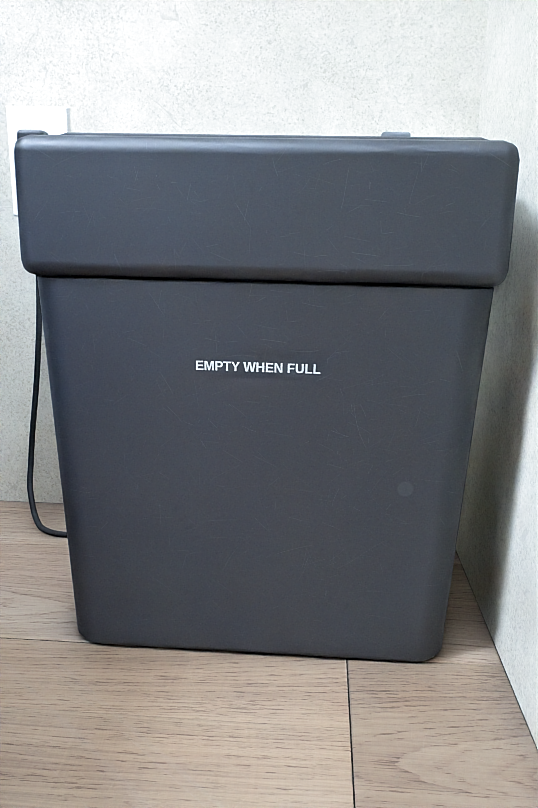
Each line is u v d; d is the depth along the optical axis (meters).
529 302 0.544
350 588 0.562
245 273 0.495
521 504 0.545
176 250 0.492
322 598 0.566
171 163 0.478
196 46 0.754
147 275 0.502
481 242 0.477
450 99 0.750
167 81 0.765
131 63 0.763
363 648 0.577
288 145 0.472
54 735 0.492
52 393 0.543
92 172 0.484
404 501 0.538
